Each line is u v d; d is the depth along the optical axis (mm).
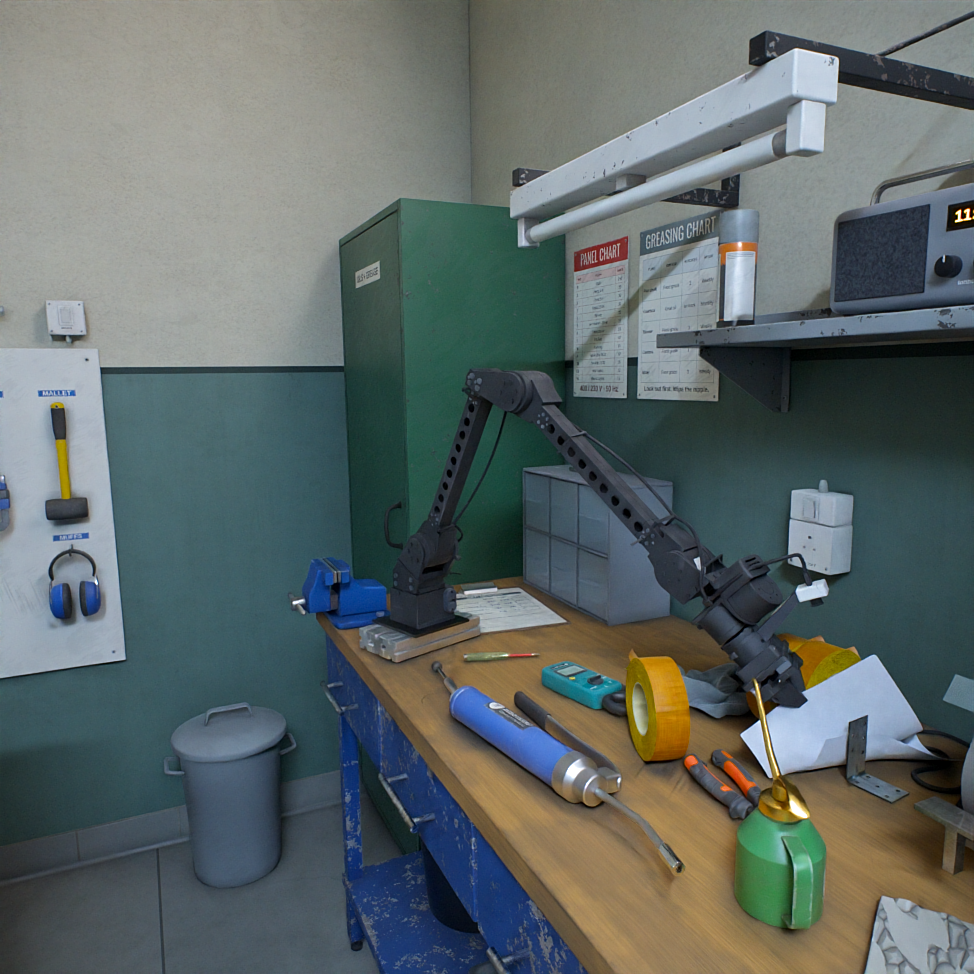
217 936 1987
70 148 2038
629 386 1801
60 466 2073
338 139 2322
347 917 1932
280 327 2325
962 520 1092
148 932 2004
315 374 2387
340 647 1607
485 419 1355
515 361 1983
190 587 2316
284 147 2261
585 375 1962
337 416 2434
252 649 2419
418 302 1853
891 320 924
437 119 2441
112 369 2150
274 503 2387
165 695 2327
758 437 1439
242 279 2261
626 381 1802
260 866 2206
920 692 1173
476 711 1119
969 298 932
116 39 2049
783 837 732
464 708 1142
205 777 2107
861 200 1202
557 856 851
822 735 1012
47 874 2244
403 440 1914
